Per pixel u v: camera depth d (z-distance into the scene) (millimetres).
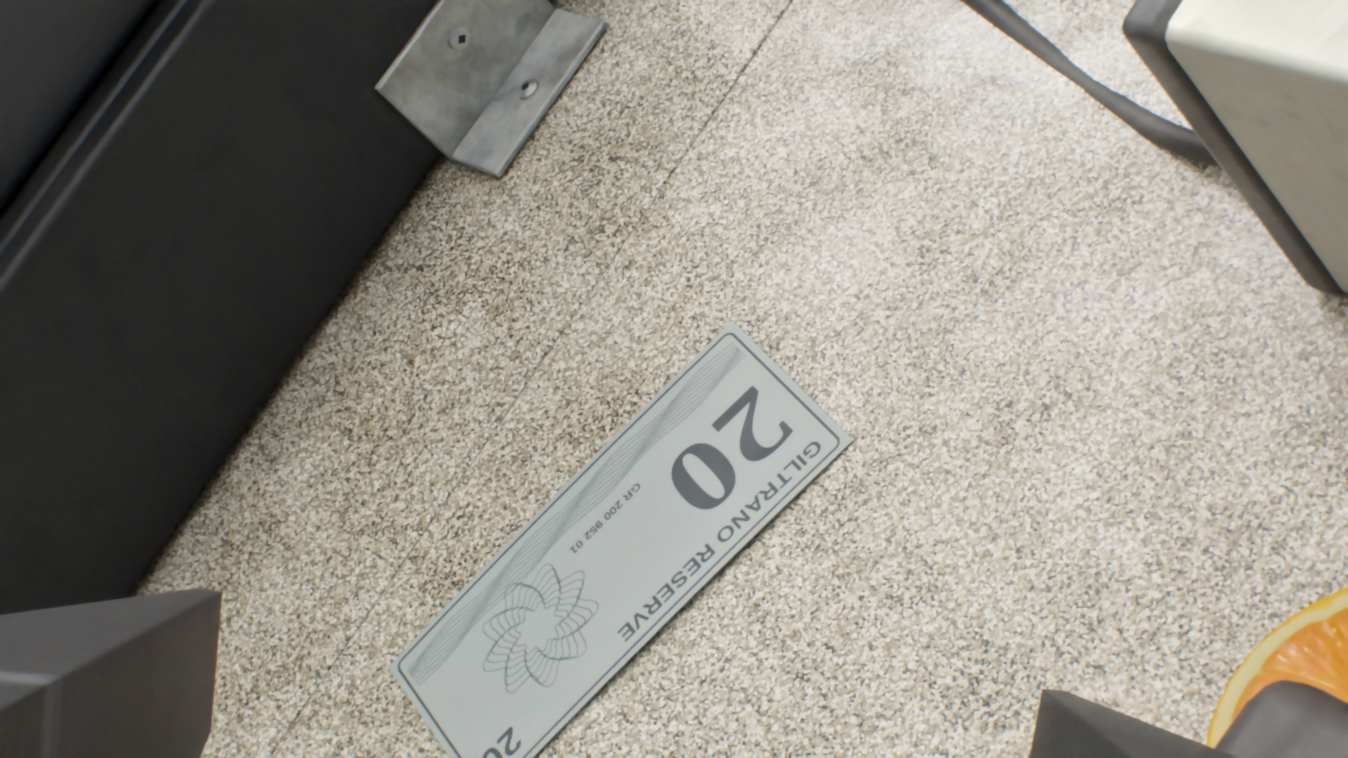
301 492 841
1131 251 703
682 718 706
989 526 682
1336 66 555
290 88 843
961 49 779
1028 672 652
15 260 801
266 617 820
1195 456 657
